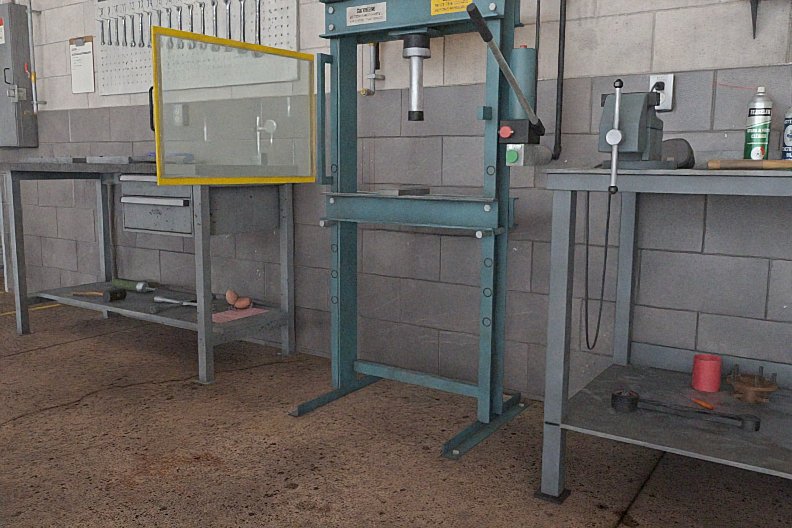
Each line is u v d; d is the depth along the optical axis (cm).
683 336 233.6
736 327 224.1
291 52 234.4
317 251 318.6
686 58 223.4
